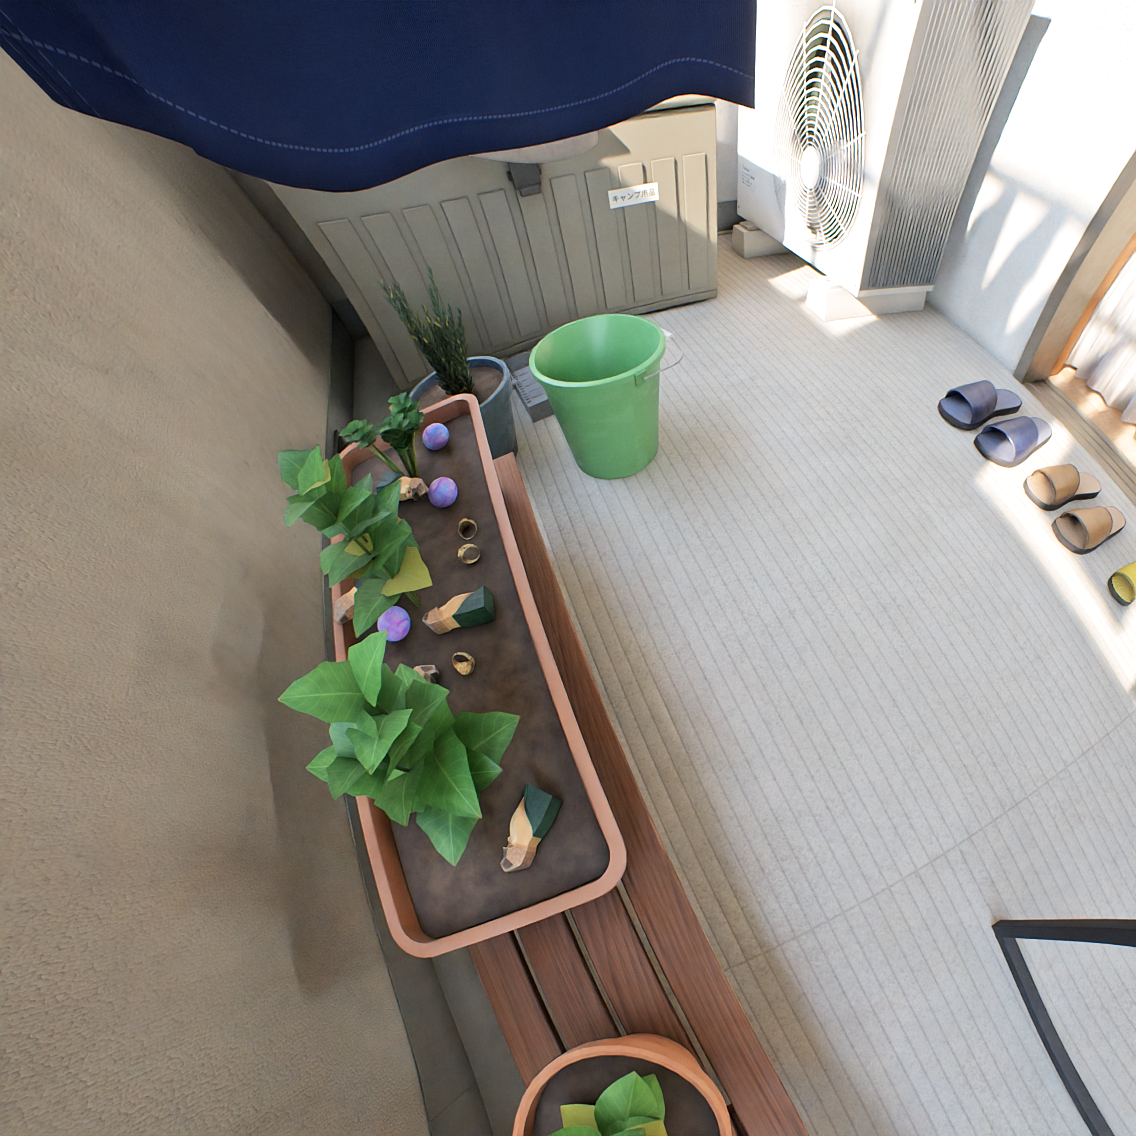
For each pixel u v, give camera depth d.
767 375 1.206
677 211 1.068
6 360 0.437
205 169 0.945
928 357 1.274
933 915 0.721
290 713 0.597
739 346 1.261
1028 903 0.720
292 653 0.650
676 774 0.814
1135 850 0.745
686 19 0.292
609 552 0.980
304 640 0.697
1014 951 0.667
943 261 1.263
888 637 0.912
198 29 0.246
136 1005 0.321
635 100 0.307
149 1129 0.312
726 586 0.951
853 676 0.881
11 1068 0.282
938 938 0.706
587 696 0.643
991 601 0.946
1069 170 0.891
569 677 0.653
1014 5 0.799
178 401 0.574
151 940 0.336
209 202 0.889
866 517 1.020
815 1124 0.592
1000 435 1.117
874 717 0.852
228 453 0.622
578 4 0.275
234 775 0.453
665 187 1.000
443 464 0.609
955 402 1.160
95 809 0.337
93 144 0.698
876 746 0.832
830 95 0.978
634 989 0.506
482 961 0.510
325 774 0.275
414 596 0.519
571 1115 0.325
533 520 0.754
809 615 0.928
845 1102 0.605
